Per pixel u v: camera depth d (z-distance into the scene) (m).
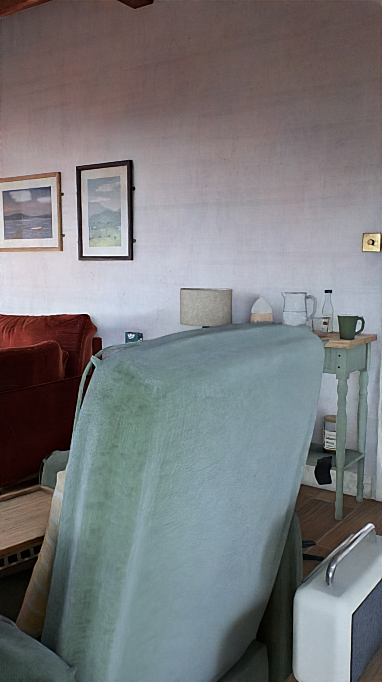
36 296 4.275
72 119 3.907
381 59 2.786
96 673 0.876
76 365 3.343
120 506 0.813
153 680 0.976
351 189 2.922
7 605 1.238
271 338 1.079
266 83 3.118
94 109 3.792
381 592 0.951
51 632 0.927
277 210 3.153
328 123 2.955
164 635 0.959
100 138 3.789
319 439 3.151
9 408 2.917
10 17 4.129
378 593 0.940
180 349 0.877
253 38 3.134
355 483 3.044
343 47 2.879
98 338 3.642
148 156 3.592
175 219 3.529
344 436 2.718
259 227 3.222
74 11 3.804
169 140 3.494
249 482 1.040
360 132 2.872
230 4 3.189
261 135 3.163
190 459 0.867
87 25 3.756
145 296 3.713
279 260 3.175
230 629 1.185
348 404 3.042
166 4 3.414
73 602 0.870
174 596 0.946
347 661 0.862
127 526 0.814
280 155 3.114
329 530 2.669
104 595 0.853
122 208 3.731
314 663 0.879
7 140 4.277
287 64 3.044
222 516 0.994
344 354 2.664
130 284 3.772
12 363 2.932
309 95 2.995
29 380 3.023
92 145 3.833
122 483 0.809
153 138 3.557
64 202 4.023
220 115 3.289
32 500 1.603
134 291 3.759
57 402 3.155
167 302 3.622
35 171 4.149
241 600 1.182
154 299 3.676
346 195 2.939
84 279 3.993
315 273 3.069
